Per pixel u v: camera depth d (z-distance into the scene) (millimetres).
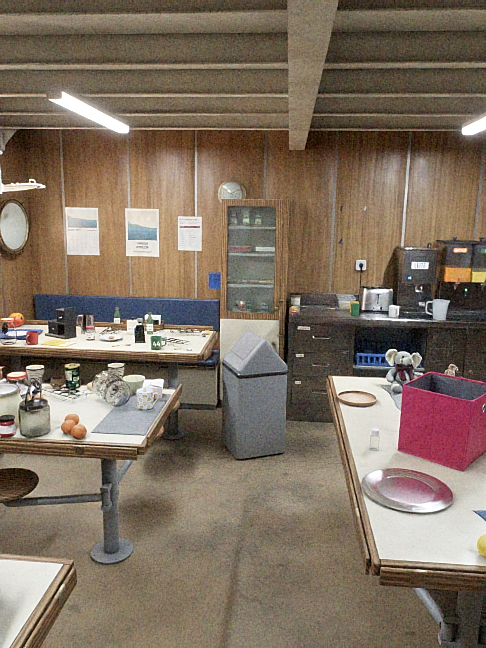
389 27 2256
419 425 2163
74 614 2346
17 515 3094
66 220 4957
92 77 3030
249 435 3803
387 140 4598
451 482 1987
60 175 4889
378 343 4921
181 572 2630
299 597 2473
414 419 2174
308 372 4427
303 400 4475
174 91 3007
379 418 2598
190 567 2669
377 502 1840
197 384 4726
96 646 2176
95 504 3224
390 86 2908
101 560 2690
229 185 4733
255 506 3232
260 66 2360
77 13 1771
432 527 1699
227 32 2354
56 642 2193
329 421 4542
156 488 3421
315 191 4726
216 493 3373
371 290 4524
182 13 1745
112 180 4858
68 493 3343
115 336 4126
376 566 1521
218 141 4717
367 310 4550
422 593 1995
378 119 4095
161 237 4916
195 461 3800
